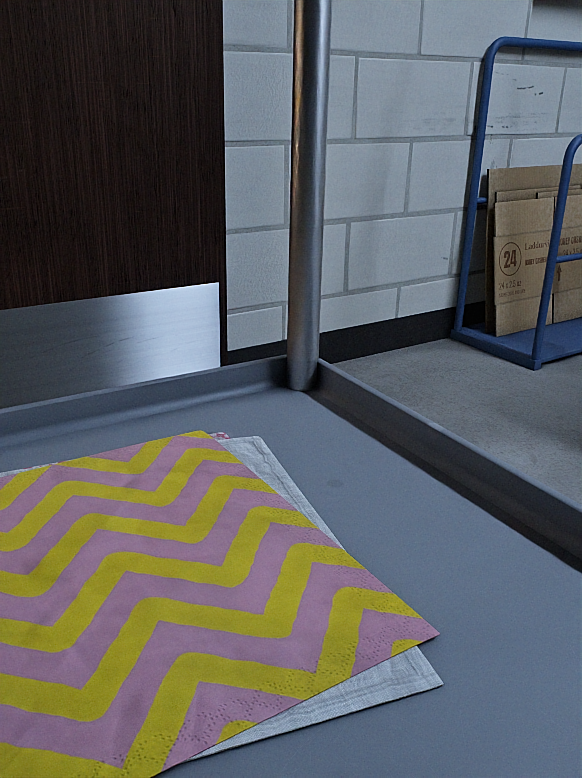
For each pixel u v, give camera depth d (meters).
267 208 1.760
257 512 0.396
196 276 1.571
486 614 0.329
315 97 0.480
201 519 0.389
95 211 1.408
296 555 0.361
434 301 2.195
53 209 1.365
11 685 0.280
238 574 0.346
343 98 1.772
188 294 1.574
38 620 0.314
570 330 2.283
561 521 0.383
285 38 1.635
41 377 1.465
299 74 0.477
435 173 2.022
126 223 1.448
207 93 1.443
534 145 2.204
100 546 0.364
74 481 0.423
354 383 0.525
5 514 0.389
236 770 0.251
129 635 0.307
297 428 0.501
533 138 2.194
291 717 0.270
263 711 0.271
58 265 1.406
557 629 0.320
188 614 0.319
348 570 0.351
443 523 0.396
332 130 1.786
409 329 2.171
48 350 1.453
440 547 0.376
